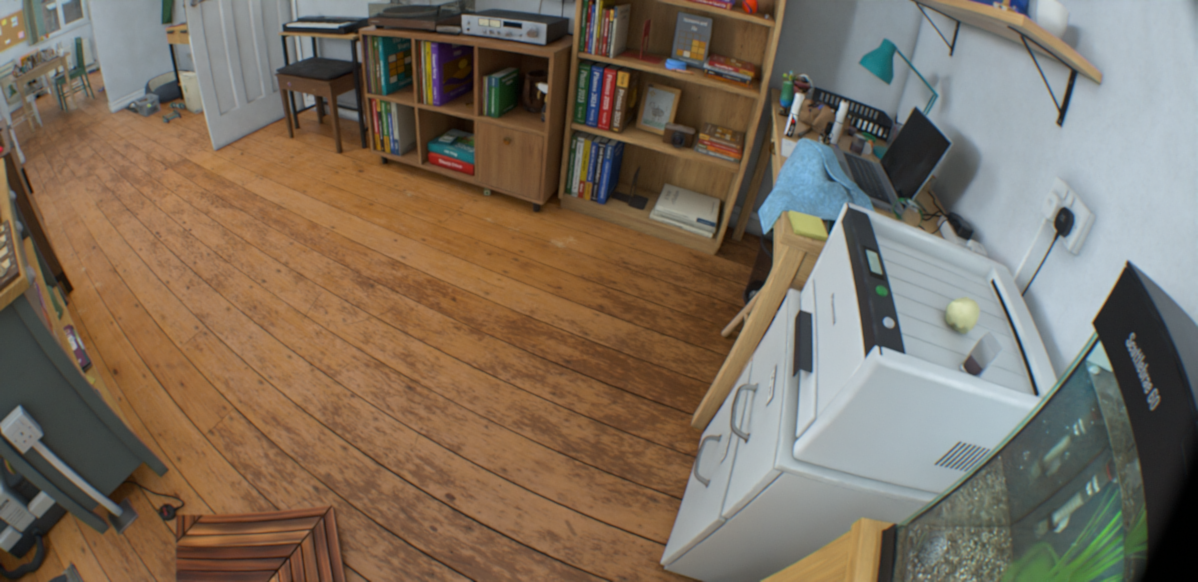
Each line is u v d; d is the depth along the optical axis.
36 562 0.482
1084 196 0.322
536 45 1.752
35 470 0.526
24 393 0.533
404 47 2.213
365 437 1.158
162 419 1.078
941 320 0.447
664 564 0.825
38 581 0.447
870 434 0.417
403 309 1.594
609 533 0.948
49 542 0.577
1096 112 0.277
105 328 1.330
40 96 4.716
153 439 1.011
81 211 2.003
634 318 1.592
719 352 1.450
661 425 1.220
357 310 1.575
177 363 1.271
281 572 0.760
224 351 1.350
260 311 1.528
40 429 0.555
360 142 2.740
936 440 0.363
